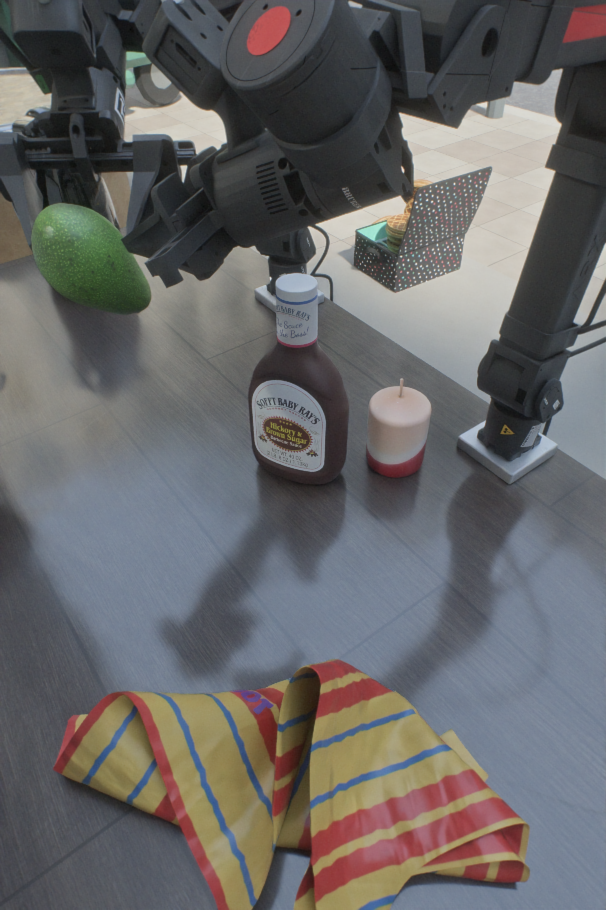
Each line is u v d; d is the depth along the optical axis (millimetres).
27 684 549
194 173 353
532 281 577
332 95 274
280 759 425
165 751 444
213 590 614
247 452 756
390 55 294
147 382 864
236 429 788
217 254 378
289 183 342
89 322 982
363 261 2577
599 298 588
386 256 2430
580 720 513
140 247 428
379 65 287
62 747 504
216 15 335
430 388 838
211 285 1058
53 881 441
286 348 606
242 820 459
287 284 574
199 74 321
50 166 480
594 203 512
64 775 472
